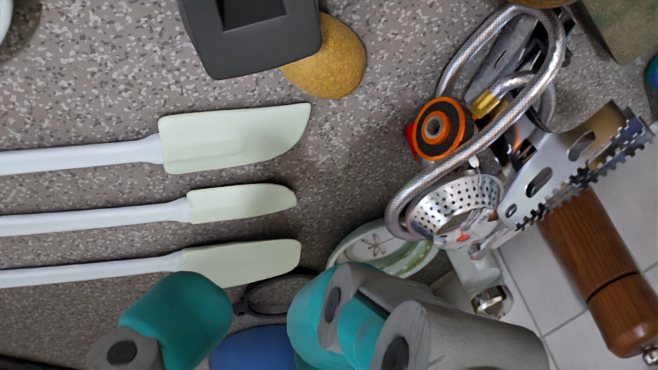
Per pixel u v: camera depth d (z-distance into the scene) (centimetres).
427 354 8.3
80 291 46.2
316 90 30.6
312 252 49.4
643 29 35.6
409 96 39.5
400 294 11.1
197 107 35.9
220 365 54.7
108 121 35.0
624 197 48.8
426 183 34.5
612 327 37.2
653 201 46.8
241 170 40.5
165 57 32.9
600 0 33.0
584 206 42.7
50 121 34.0
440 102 36.5
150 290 16.8
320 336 13.2
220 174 40.3
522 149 34.3
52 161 35.1
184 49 32.9
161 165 38.5
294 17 25.7
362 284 12.6
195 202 39.9
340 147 41.3
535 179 33.0
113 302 48.3
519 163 35.0
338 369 14.4
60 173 37.0
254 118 36.6
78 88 32.9
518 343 8.9
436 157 35.4
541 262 51.8
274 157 39.5
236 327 55.7
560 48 30.9
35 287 44.6
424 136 36.4
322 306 13.8
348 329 11.5
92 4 29.7
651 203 46.9
